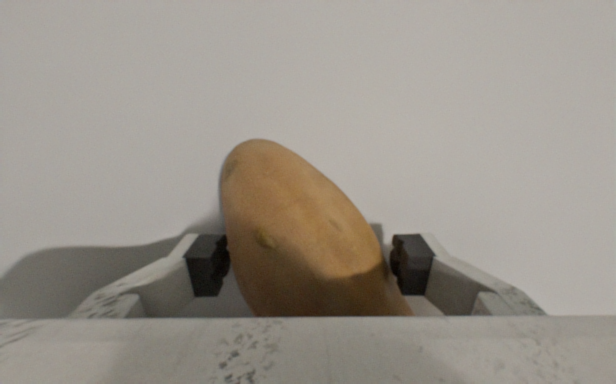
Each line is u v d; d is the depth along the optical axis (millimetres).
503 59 122
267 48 115
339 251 81
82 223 122
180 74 115
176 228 125
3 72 111
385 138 124
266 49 115
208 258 84
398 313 91
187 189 122
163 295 79
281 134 121
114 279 127
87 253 124
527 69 123
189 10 111
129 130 117
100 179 119
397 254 97
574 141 130
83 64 112
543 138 129
